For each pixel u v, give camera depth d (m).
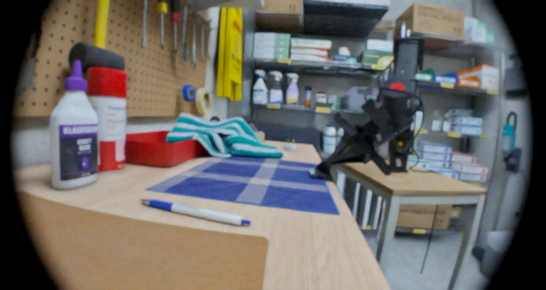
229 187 0.351
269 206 0.289
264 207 0.287
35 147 0.353
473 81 1.625
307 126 2.244
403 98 0.399
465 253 0.590
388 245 0.557
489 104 1.788
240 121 0.709
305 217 0.267
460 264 0.598
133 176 0.363
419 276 1.376
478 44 1.567
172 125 0.851
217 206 0.278
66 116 0.259
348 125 0.472
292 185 0.387
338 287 0.152
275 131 1.829
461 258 0.599
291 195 0.337
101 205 0.242
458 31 1.613
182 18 0.794
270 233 0.224
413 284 1.298
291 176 0.447
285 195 0.334
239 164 0.519
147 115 0.665
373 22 1.723
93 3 0.420
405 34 1.780
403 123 0.443
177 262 0.161
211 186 0.349
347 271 0.171
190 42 0.878
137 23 0.570
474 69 1.722
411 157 1.892
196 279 0.145
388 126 0.445
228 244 0.193
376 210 1.733
